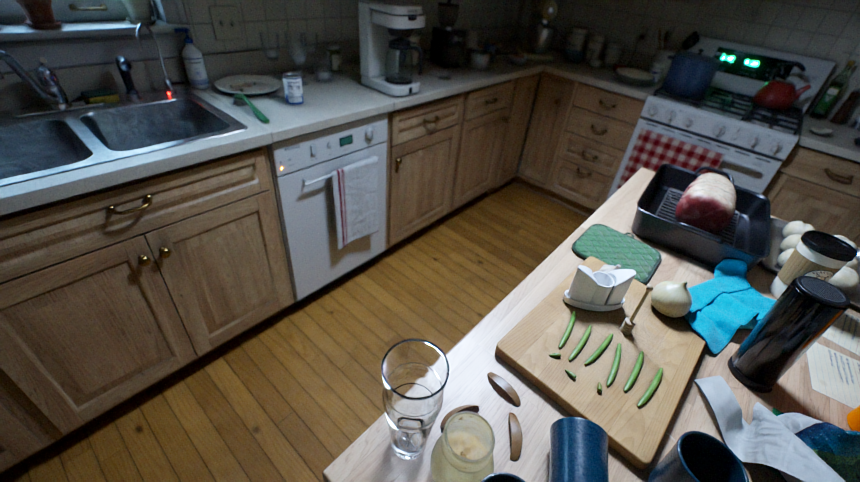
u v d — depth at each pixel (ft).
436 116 6.622
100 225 3.571
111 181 3.397
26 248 3.235
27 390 3.700
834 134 6.608
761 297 2.805
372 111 5.359
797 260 2.749
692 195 3.257
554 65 8.691
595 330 2.379
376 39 5.643
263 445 4.684
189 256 4.363
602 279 2.522
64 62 4.259
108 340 4.080
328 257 6.136
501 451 1.808
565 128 8.979
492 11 9.618
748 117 6.617
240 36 5.506
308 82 5.898
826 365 2.436
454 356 2.203
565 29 9.904
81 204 3.385
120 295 3.973
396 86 5.688
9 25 4.000
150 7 4.845
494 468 1.745
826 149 6.173
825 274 2.657
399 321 6.433
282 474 4.457
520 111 8.973
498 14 9.857
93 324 3.897
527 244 8.542
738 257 2.965
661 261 3.144
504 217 9.326
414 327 6.365
